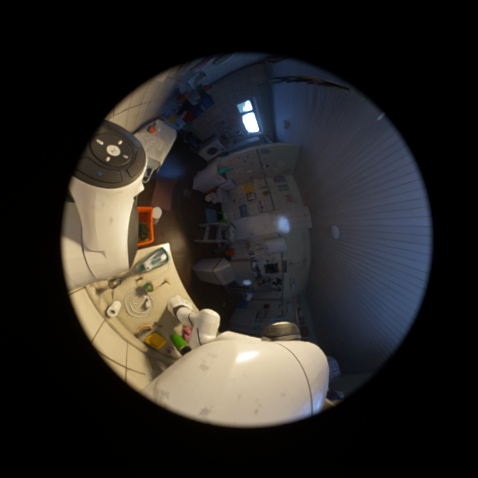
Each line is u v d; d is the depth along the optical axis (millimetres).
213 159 1712
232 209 2579
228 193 2542
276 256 2376
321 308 819
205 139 842
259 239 2462
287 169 1541
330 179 488
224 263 1217
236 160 1180
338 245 715
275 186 2070
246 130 874
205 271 1153
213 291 1654
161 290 219
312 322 873
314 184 989
